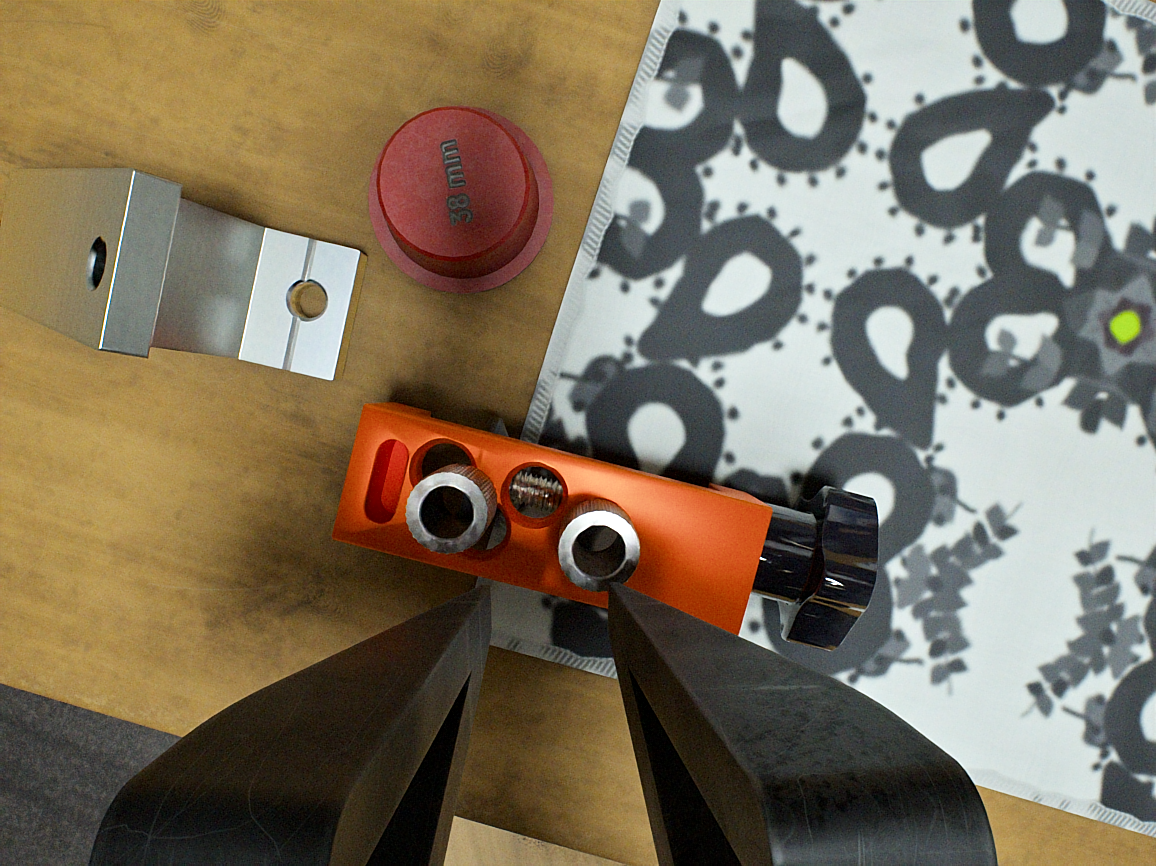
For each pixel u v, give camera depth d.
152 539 0.206
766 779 0.070
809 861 0.066
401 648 0.106
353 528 0.172
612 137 0.204
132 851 0.064
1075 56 0.207
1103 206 0.211
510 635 0.212
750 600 0.215
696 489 0.173
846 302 0.209
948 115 0.207
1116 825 0.226
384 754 0.079
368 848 0.075
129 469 0.204
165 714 0.210
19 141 0.196
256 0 0.196
